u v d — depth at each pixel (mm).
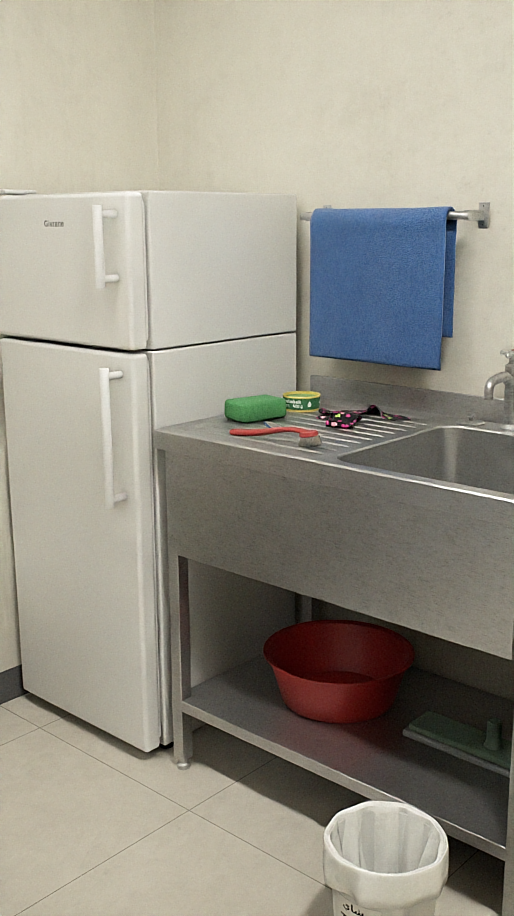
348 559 2019
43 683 2818
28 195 2475
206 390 2508
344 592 2042
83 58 2773
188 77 2884
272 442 2227
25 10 2615
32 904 2050
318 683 2307
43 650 2787
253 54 2709
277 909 2032
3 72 2594
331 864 1790
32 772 2540
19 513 2746
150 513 2427
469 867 2160
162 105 2975
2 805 2398
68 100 2757
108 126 2873
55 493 2613
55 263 2439
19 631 2909
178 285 2381
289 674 2345
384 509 1935
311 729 2350
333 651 2649
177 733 2526
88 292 2373
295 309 2720
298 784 2480
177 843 2248
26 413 2637
